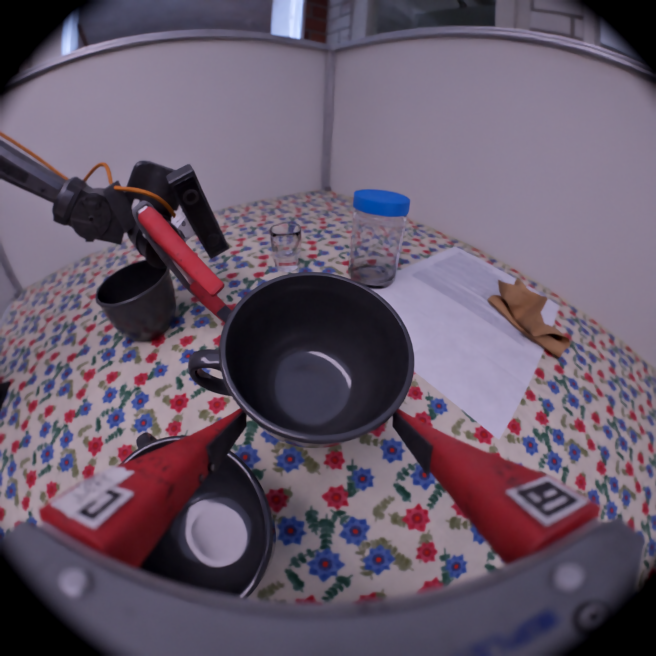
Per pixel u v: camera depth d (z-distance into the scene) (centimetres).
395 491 19.6
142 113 42.1
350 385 21.4
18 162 9.9
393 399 13.8
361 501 18.9
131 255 51.1
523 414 25.2
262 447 22.2
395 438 23.6
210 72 45.8
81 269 46.8
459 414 25.6
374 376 20.0
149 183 22.4
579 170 32.3
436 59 41.3
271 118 66.5
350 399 20.7
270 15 117.5
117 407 22.8
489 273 51.2
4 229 28.6
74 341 29.2
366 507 18.5
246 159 70.5
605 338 36.7
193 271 16.1
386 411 12.8
